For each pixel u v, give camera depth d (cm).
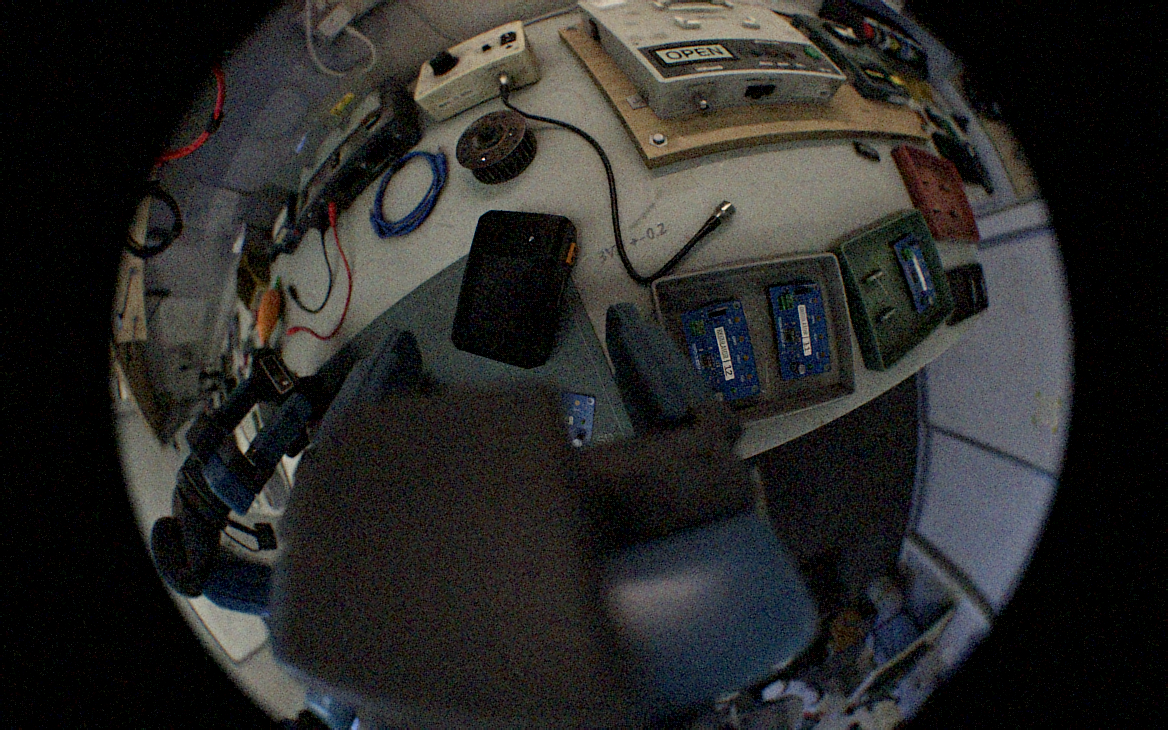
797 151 17.4
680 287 20.3
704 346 19.3
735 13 10.6
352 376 8.0
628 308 11.8
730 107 16.4
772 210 18.6
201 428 7.5
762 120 16.1
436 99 18.7
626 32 13.0
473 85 18.5
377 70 18.5
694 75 12.8
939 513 63.5
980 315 13.1
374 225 23.8
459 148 19.4
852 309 17.3
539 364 20.3
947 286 13.1
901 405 87.9
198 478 6.0
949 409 62.8
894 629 62.1
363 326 26.1
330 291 27.0
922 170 13.2
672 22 12.1
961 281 13.4
